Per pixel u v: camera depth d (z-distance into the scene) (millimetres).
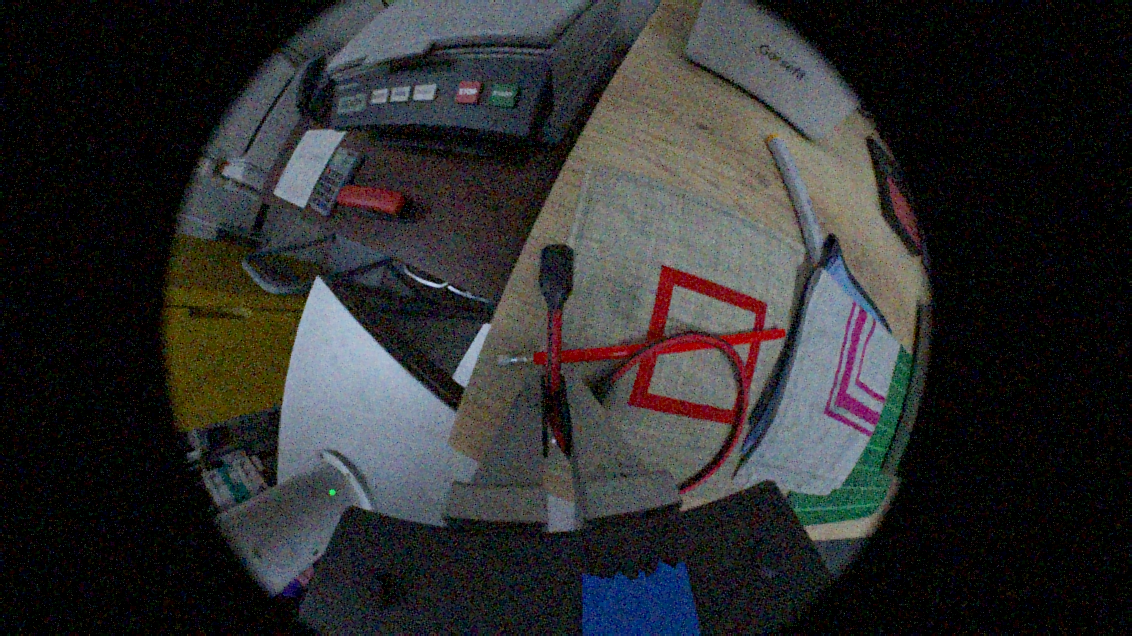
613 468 57
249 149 284
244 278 471
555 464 131
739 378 114
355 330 198
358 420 198
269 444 982
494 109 181
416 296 419
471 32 121
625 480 51
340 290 221
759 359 118
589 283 129
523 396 87
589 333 129
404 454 192
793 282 115
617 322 128
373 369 195
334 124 220
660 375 125
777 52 61
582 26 138
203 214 677
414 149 305
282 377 669
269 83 215
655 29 122
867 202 100
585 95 256
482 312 742
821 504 103
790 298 115
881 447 93
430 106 189
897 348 76
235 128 206
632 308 127
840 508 98
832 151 104
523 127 186
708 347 116
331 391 202
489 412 135
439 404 188
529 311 133
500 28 117
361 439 198
